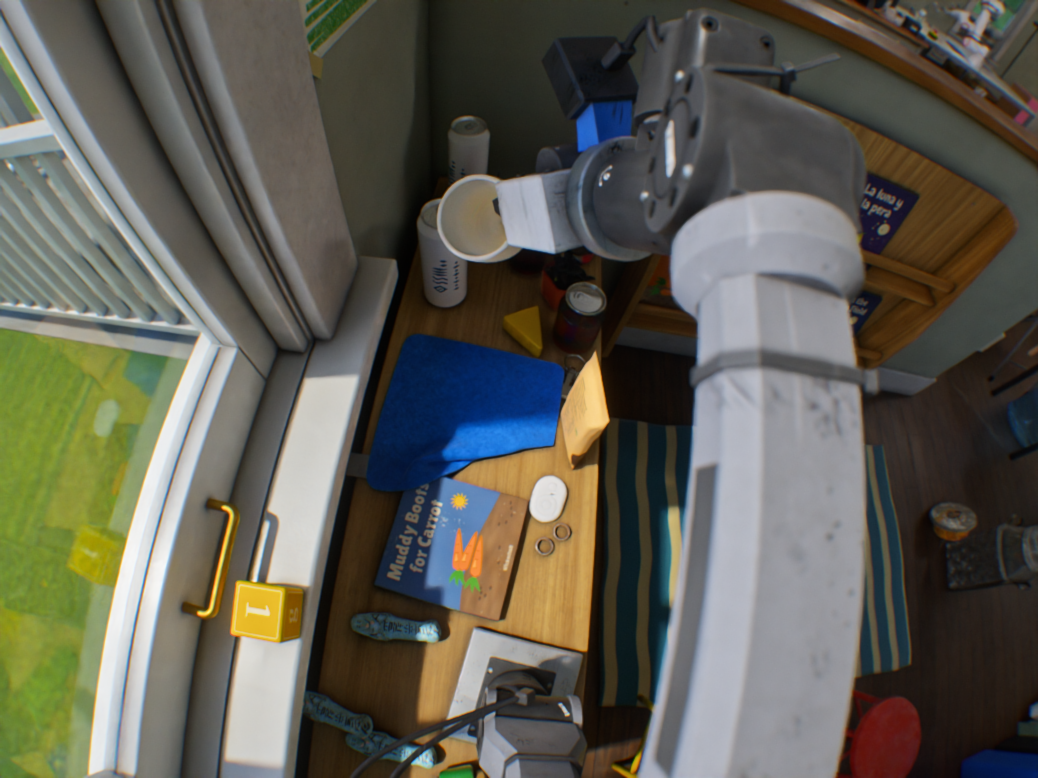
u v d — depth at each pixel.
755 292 0.098
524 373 0.637
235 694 0.290
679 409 1.340
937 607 1.091
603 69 0.211
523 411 0.607
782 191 0.101
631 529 1.155
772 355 0.091
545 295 0.693
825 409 0.090
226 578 0.334
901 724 0.696
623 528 1.152
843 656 0.072
